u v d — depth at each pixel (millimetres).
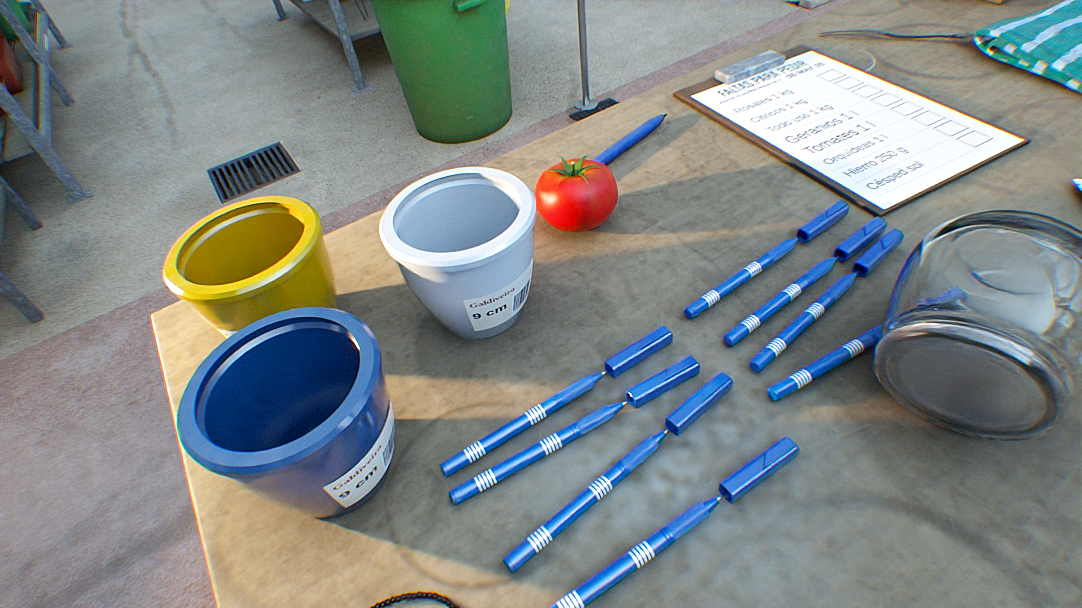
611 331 359
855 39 594
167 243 1971
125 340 1656
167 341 399
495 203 366
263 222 371
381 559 276
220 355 273
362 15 2604
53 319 1760
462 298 324
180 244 340
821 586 246
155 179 2291
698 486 283
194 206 2115
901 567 247
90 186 2316
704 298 356
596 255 409
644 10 2910
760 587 249
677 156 482
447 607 258
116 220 2113
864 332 336
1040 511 256
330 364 307
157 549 1199
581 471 296
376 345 268
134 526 1242
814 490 275
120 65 3260
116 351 1629
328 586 270
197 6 3881
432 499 295
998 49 529
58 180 2385
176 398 362
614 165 484
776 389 306
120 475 1337
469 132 2172
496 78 2093
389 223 330
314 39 3168
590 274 396
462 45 1931
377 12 1929
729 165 465
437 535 281
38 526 1267
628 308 370
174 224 2048
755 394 316
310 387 314
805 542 259
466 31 1905
